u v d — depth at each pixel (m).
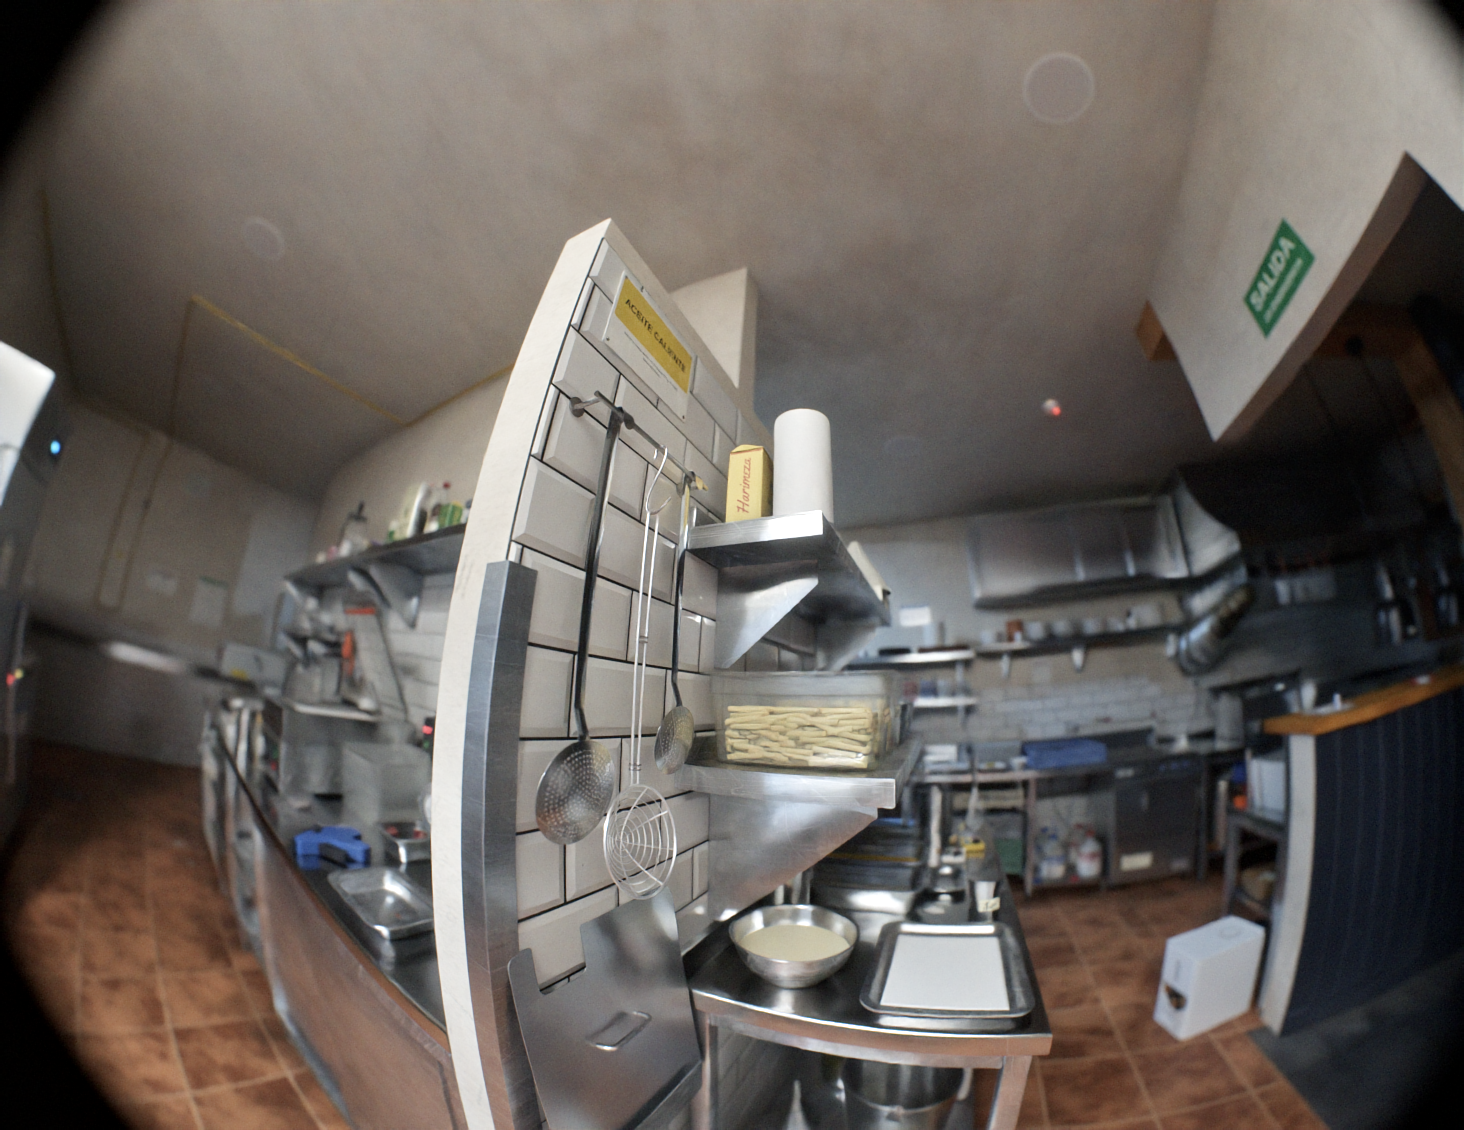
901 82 0.858
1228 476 2.393
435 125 0.852
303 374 1.795
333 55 0.509
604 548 0.582
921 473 3.069
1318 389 1.530
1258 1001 0.607
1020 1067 0.338
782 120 1.002
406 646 1.654
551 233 1.341
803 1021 0.462
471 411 2.027
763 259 1.514
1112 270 1.331
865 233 1.381
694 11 0.686
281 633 3.007
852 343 1.931
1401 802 0.498
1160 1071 0.565
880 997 0.503
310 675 2.118
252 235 0.927
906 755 0.782
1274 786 0.994
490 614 0.419
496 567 0.436
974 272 1.486
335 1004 0.383
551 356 0.531
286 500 3.226
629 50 0.773
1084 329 1.658
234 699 1.540
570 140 1.014
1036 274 1.439
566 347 0.534
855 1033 0.433
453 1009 0.292
